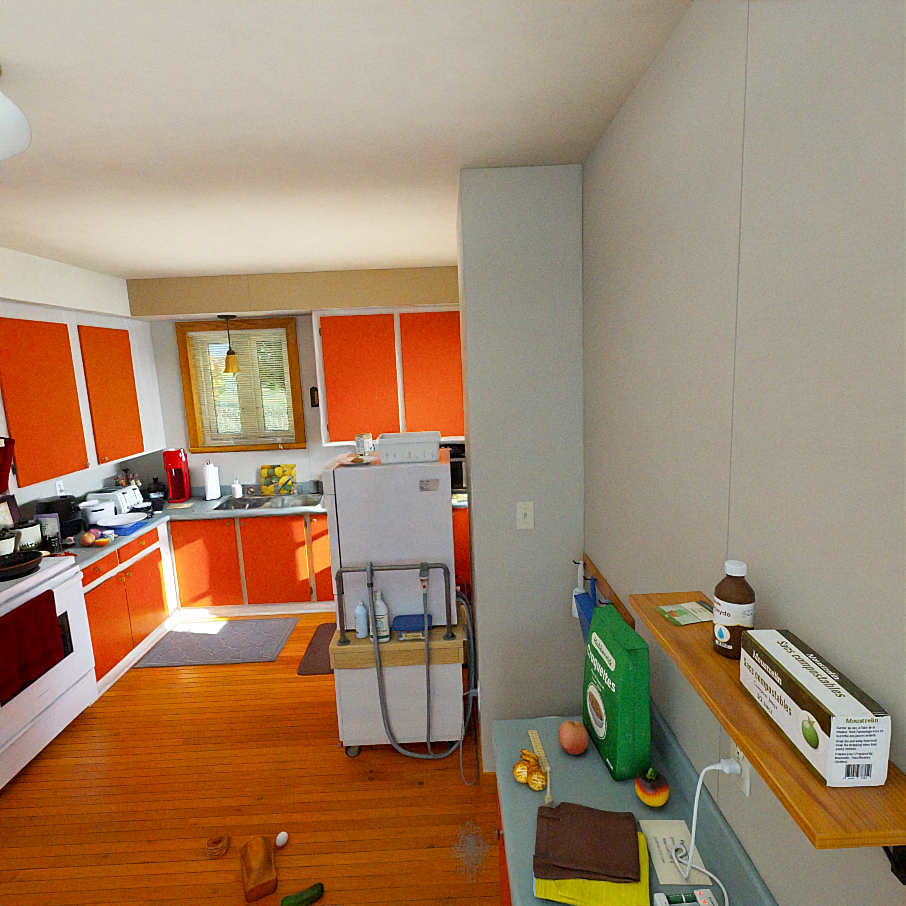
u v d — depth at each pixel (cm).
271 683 324.4
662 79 124.3
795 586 83.9
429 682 244.8
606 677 132.6
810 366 78.1
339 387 412.1
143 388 420.3
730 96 96.1
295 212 241.5
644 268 140.5
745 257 93.6
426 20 110.4
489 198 197.3
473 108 149.7
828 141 72.6
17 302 299.4
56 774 257.1
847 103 68.9
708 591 112.9
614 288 165.9
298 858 207.5
